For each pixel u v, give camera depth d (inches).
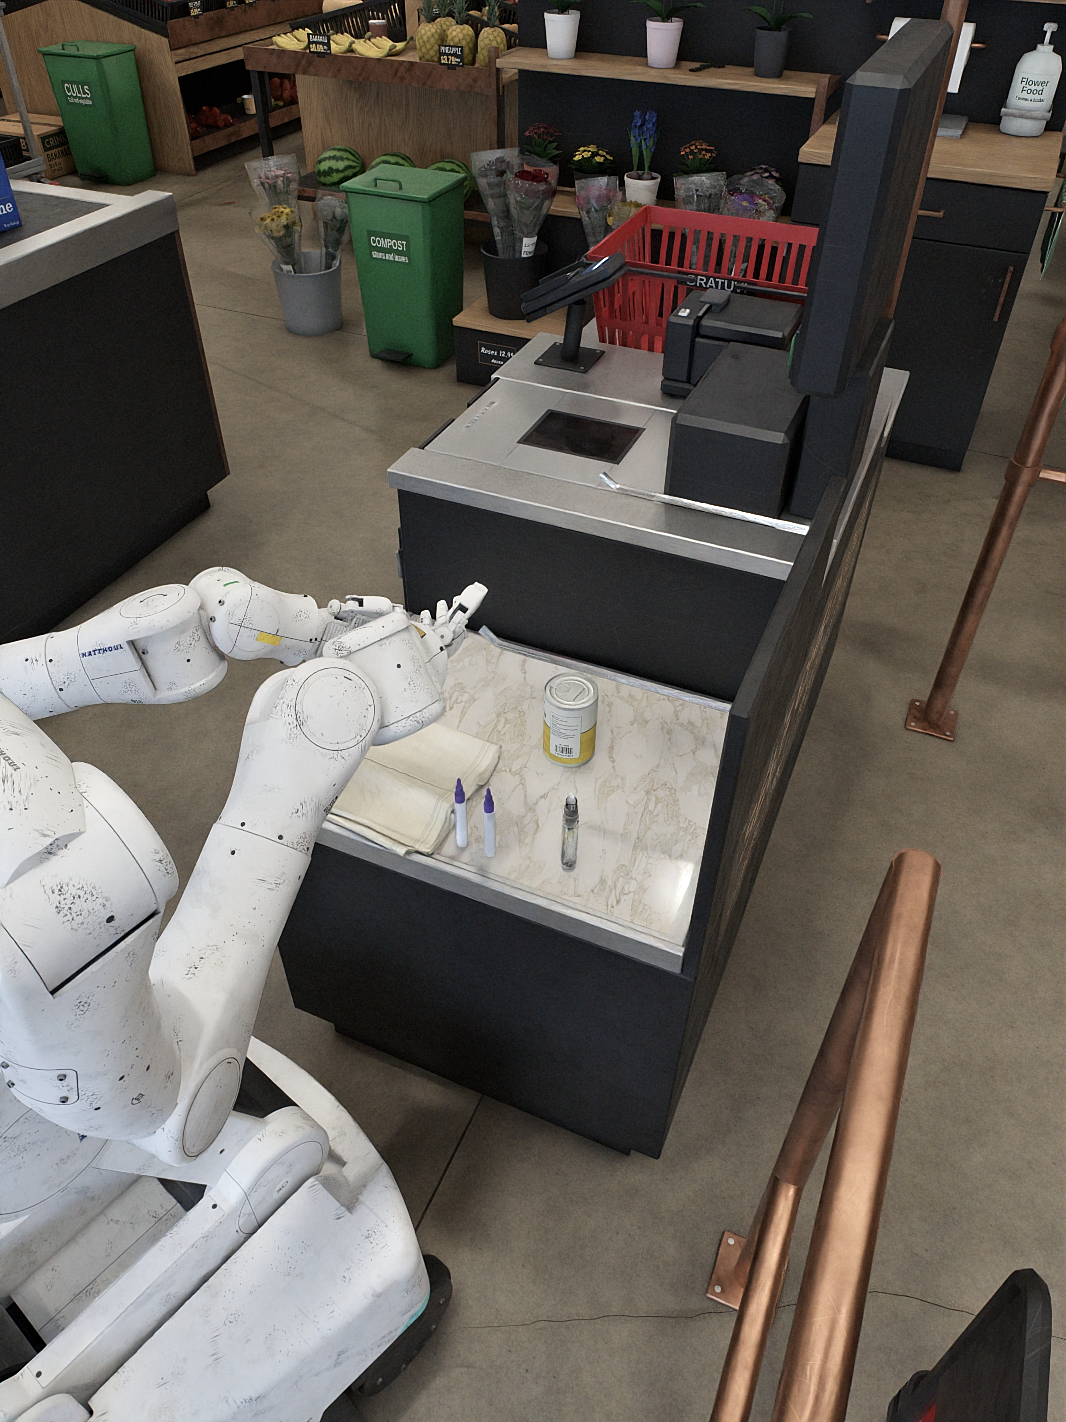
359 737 31.21
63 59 208.56
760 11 120.79
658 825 52.84
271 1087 48.94
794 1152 46.47
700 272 67.96
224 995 28.40
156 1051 24.77
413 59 169.29
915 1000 29.32
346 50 168.86
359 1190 48.36
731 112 132.16
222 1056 28.28
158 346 103.26
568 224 140.00
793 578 42.52
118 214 93.85
